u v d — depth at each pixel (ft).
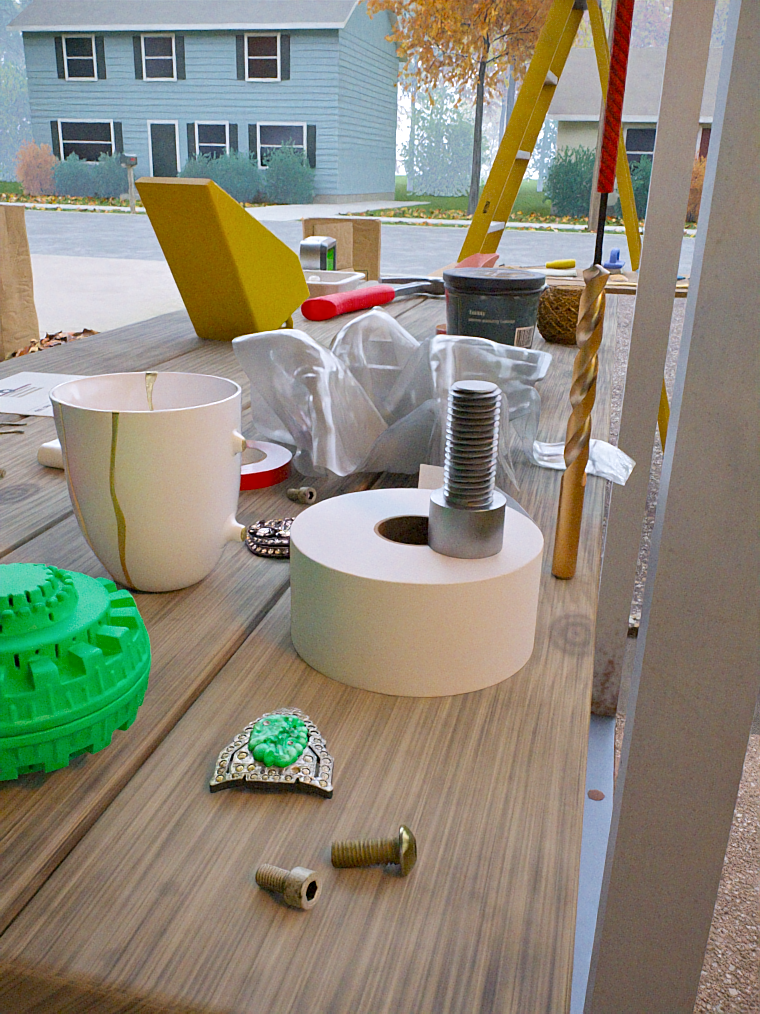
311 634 1.170
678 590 1.615
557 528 1.445
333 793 0.949
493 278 3.056
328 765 0.957
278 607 1.348
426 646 1.101
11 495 1.770
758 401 1.472
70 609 0.938
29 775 0.964
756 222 1.384
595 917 4.425
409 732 1.056
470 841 0.886
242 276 3.129
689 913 1.843
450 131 143.144
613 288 8.880
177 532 1.296
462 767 0.997
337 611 1.121
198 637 1.256
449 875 0.843
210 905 0.801
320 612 1.143
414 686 1.121
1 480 1.852
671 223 4.961
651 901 1.856
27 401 2.451
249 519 1.682
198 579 1.387
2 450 2.044
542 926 0.788
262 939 0.767
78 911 0.791
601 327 1.324
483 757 1.015
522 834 0.898
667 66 4.712
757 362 1.452
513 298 3.097
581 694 1.143
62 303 23.488
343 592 1.106
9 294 16.192
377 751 1.020
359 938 0.771
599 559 1.563
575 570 1.468
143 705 1.095
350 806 0.931
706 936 1.852
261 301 3.246
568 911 0.807
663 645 1.658
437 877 0.840
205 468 1.281
